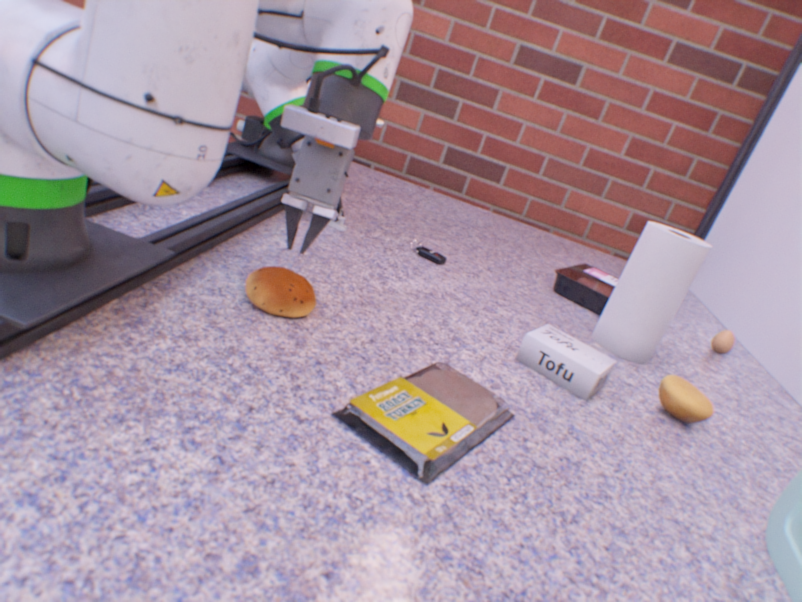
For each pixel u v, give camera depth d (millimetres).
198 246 861
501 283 1235
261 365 658
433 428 614
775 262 1392
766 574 604
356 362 733
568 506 602
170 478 467
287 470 518
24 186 557
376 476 549
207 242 887
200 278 806
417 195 1785
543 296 1247
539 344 872
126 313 666
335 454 559
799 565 589
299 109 702
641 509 639
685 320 1446
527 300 1186
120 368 573
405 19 759
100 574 377
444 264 1228
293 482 507
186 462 489
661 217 2009
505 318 1049
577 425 768
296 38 791
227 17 442
